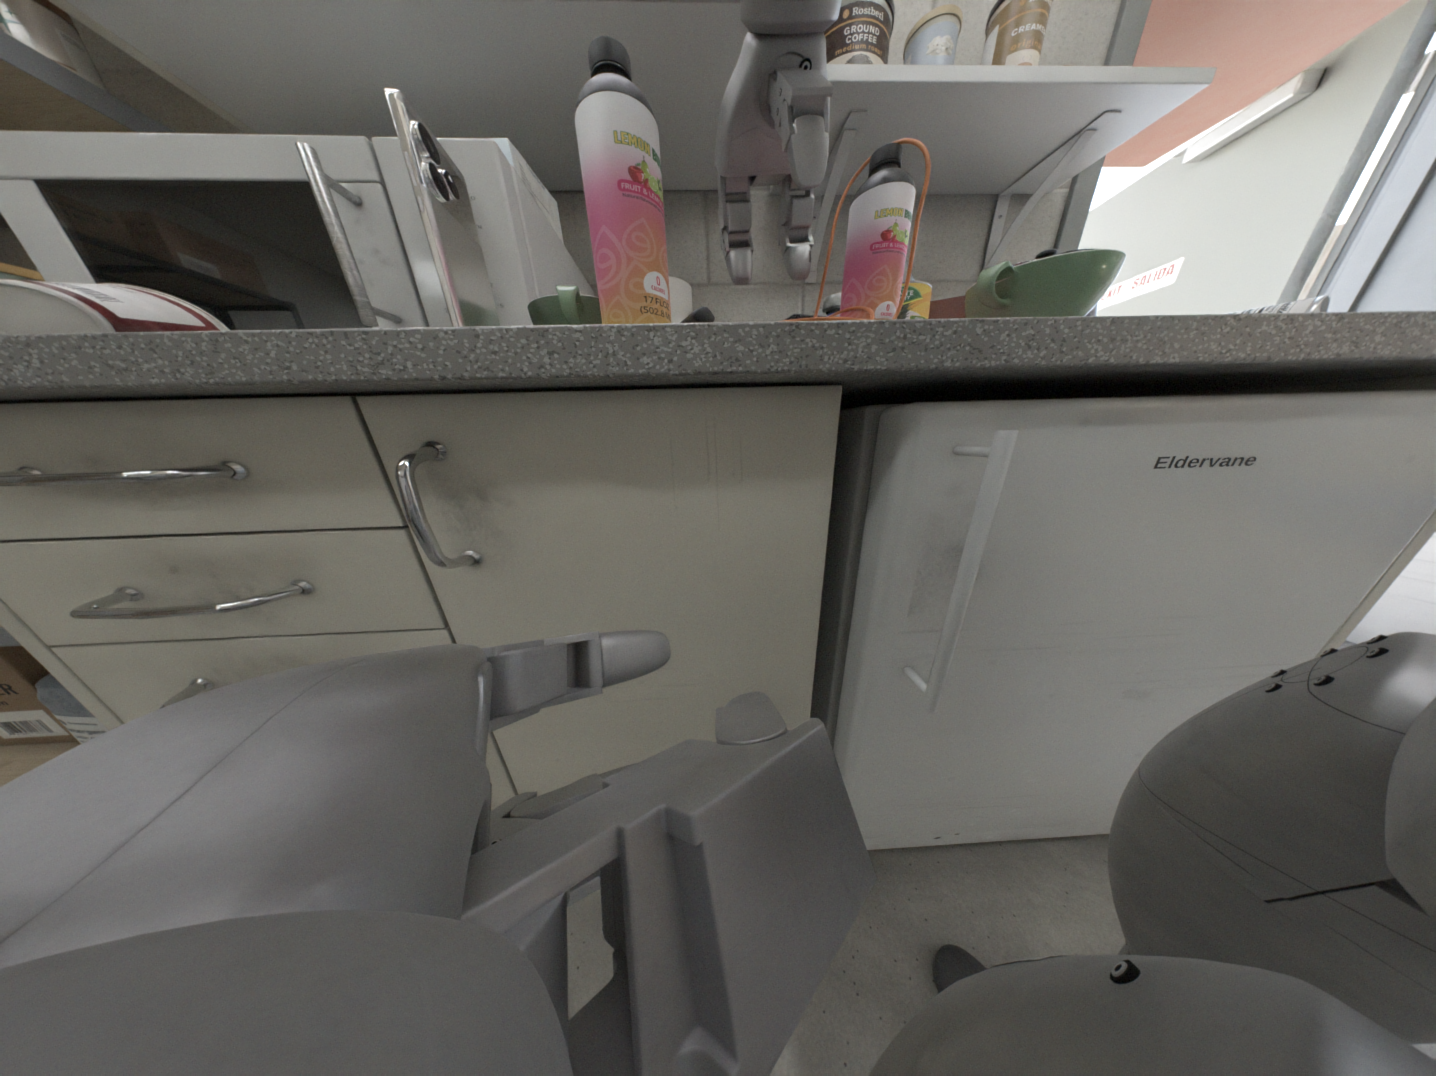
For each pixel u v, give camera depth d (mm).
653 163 215
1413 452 282
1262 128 983
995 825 466
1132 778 204
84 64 472
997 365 225
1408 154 788
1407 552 346
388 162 309
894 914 438
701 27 384
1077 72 445
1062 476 277
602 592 322
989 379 279
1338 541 313
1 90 405
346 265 301
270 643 328
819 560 319
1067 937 415
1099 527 296
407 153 191
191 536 286
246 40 384
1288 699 148
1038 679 364
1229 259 1050
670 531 302
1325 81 875
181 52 394
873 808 439
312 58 404
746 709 78
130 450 258
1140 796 193
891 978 387
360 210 320
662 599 328
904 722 380
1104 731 401
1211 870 170
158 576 297
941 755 404
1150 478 281
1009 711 381
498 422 261
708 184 626
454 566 275
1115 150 1414
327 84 434
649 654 129
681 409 263
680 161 571
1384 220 819
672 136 523
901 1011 365
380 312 330
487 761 403
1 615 304
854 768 408
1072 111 489
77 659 325
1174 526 299
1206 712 184
